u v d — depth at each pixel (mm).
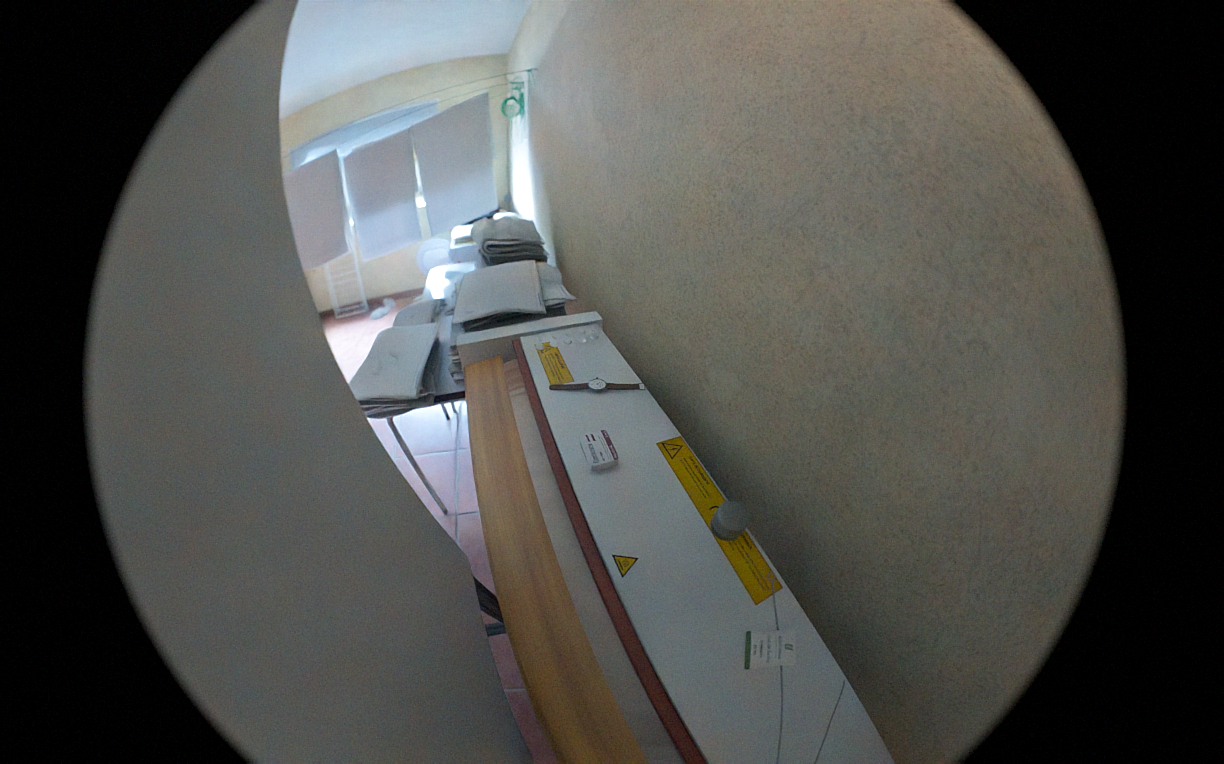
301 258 1515
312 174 1202
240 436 84
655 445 553
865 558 305
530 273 1048
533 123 1472
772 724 191
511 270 1060
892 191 197
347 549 158
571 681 289
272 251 117
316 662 70
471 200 1844
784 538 470
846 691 197
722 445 616
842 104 194
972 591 129
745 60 271
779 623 304
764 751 160
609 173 791
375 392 751
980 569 129
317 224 1441
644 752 203
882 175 199
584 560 421
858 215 250
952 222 146
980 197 103
